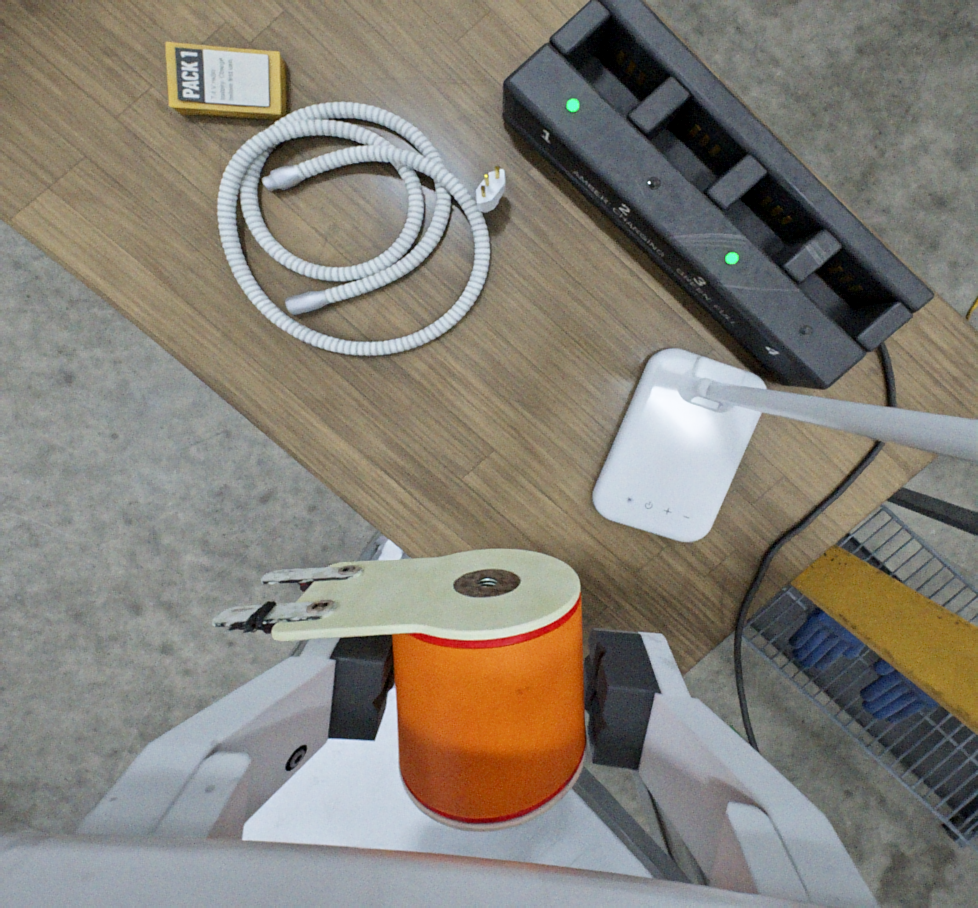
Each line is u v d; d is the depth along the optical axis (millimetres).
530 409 415
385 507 416
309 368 406
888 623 432
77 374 1290
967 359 428
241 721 66
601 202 383
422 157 375
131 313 398
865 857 1463
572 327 412
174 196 393
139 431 1305
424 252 392
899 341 425
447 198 391
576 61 361
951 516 718
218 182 394
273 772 73
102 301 1280
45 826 1362
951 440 174
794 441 427
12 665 1331
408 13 391
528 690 73
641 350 416
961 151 1344
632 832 501
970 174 1349
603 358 415
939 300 424
